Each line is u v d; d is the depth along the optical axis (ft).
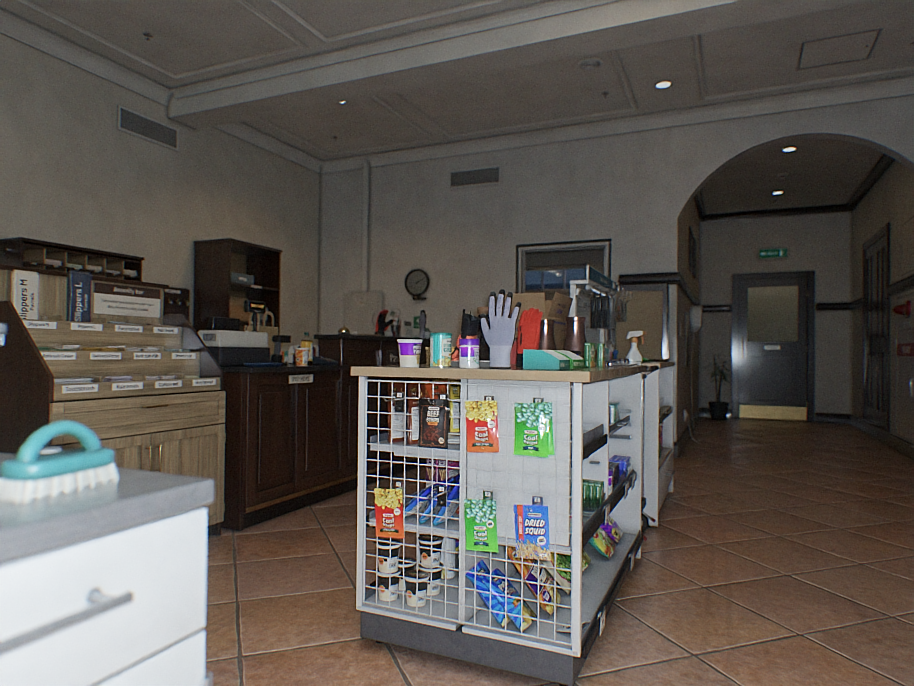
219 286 18.327
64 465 2.334
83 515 2.122
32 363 7.981
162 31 14.429
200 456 10.001
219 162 19.681
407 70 14.709
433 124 19.998
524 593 6.947
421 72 14.806
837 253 29.014
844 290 28.875
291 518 11.549
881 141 16.817
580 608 5.622
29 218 14.379
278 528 10.890
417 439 6.647
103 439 8.488
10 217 14.001
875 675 6.069
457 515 6.802
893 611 7.600
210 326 11.291
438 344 6.584
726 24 12.522
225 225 19.923
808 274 29.444
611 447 9.460
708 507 12.698
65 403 7.959
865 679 5.992
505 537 6.007
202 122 18.200
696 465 17.518
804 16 13.519
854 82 16.748
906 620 7.343
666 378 13.972
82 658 2.135
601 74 16.421
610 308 12.330
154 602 2.400
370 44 14.820
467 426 5.866
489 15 13.559
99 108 15.954
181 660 2.519
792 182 25.281
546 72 16.336
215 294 18.387
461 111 19.034
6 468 2.231
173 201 18.071
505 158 21.292
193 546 2.573
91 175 15.762
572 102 18.269
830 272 29.119
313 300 24.112
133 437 8.864
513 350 8.356
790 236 29.828
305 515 11.770
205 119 17.961
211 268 18.470
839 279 28.964
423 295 22.517
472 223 21.763
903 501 13.398
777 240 30.055
